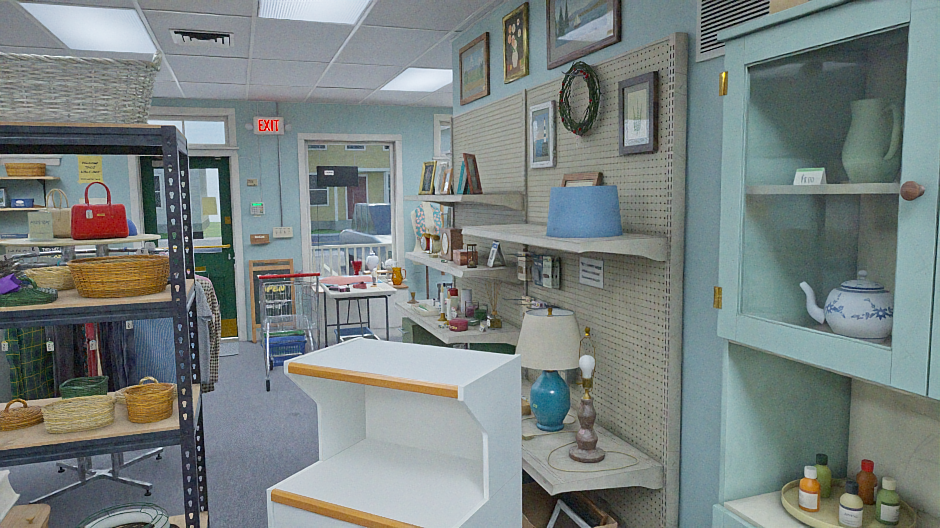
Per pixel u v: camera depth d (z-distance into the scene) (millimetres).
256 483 3711
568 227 2325
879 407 1565
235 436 4444
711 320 2144
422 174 4327
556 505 2693
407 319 4302
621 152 2465
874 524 1394
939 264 1016
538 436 2618
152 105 6866
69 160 6664
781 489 1590
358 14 3803
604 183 2629
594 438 2380
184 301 1893
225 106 7100
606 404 2696
